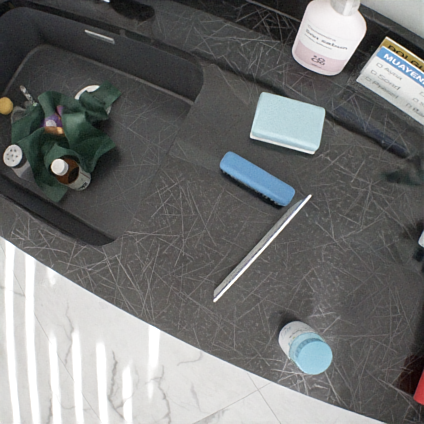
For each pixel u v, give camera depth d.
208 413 1.284
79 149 0.641
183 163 0.503
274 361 0.467
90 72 0.705
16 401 1.297
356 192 0.493
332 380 0.461
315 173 0.497
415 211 0.487
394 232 0.485
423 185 0.492
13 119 0.697
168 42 0.527
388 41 0.406
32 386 1.306
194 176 0.500
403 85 0.444
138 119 0.689
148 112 0.691
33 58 0.715
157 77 0.661
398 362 0.461
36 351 1.325
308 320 0.473
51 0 0.546
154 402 1.294
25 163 0.609
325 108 0.509
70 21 0.577
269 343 0.471
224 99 0.513
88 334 1.331
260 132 0.475
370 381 0.459
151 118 0.689
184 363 1.312
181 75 0.611
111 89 0.691
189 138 0.507
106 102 0.690
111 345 1.325
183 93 0.679
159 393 1.298
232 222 0.491
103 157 0.682
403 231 0.484
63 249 0.492
